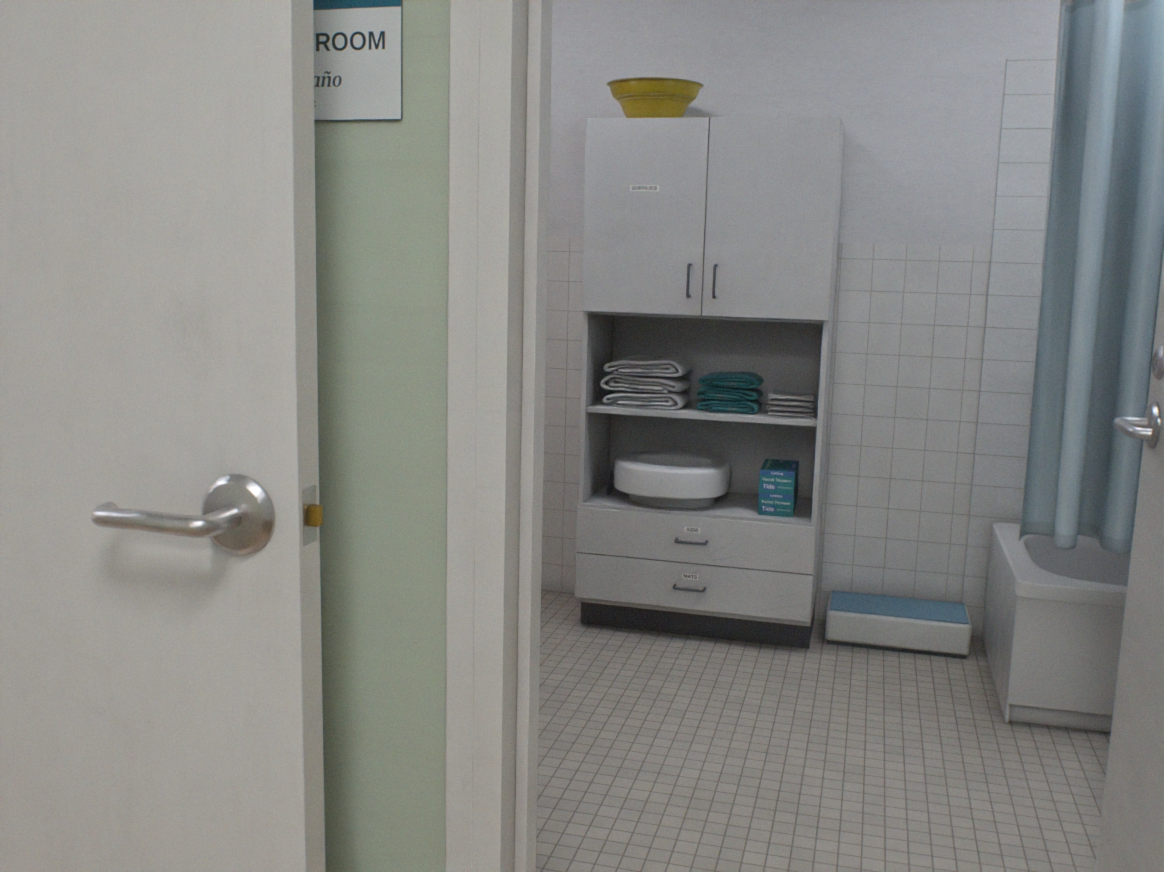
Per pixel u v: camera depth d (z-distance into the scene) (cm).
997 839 243.1
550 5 120.8
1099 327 284.8
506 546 123.5
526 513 127.1
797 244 335.2
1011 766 279.2
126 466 115.7
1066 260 280.4
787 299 338.5
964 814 254.0
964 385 366.8
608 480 380.8
